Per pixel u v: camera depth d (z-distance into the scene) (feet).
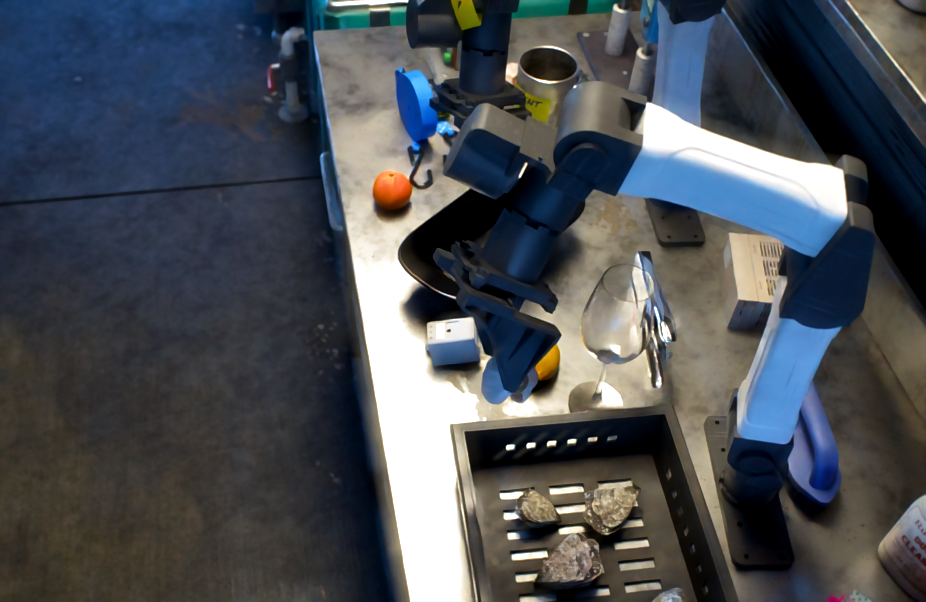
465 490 3.497
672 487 3.705
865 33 3.070
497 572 3.533
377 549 6.647
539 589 3.500
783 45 5.511
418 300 4.367
